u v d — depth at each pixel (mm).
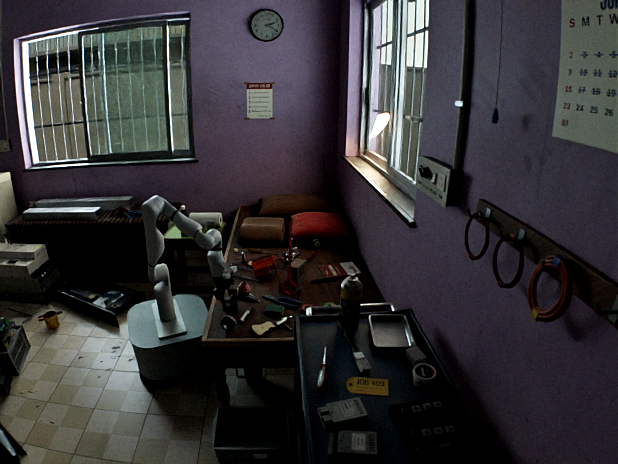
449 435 663
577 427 473
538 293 637
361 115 2524
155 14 2495
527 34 613
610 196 452
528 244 653
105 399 1619
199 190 3043
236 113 2834
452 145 1011
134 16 2469
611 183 448
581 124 493
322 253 2223
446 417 738
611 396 412
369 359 964
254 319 1564
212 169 2986
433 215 1167
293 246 2317
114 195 2990
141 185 2981
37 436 1301
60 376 1719
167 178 2980
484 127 830
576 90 493
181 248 2424
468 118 906
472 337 896
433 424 697
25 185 2867
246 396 1741
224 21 2555
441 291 1103
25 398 1507
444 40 994
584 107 480
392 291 1609
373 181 1918
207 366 1852
